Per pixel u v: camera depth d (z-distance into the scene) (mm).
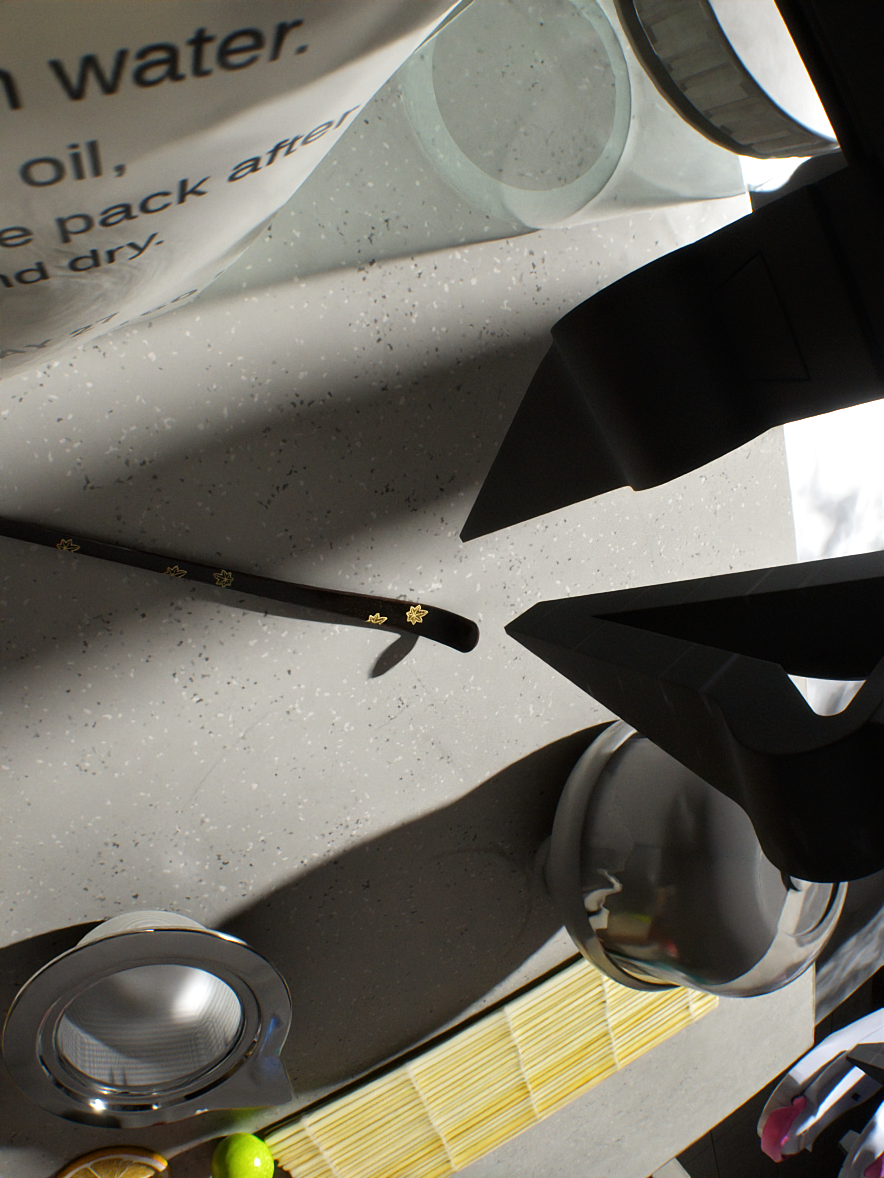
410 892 276
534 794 288
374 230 198
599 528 262
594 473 90
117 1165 255
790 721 81
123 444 187
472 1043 309
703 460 68
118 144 59
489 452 235
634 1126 423
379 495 223
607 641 119
